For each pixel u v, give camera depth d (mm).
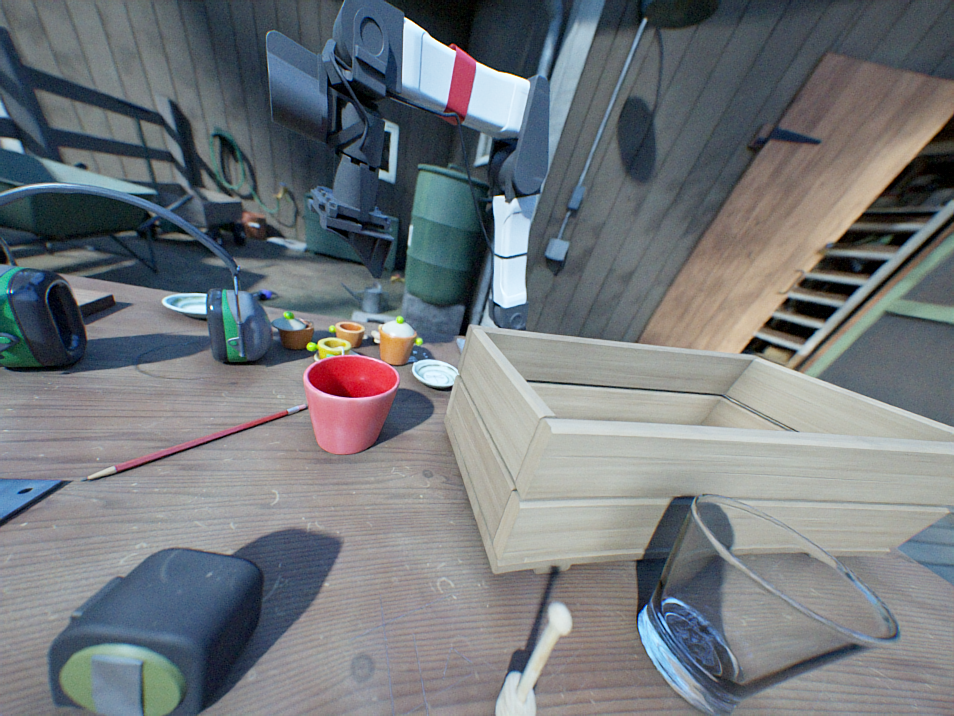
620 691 273
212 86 4043
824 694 321
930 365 2823
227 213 3627
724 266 2527
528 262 2217
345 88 406
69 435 365
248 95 4106
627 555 341
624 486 283
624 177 2096
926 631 410
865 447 331
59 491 317
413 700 238
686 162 2139
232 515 314
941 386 2724
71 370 446
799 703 309
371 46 382
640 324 2665
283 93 377
